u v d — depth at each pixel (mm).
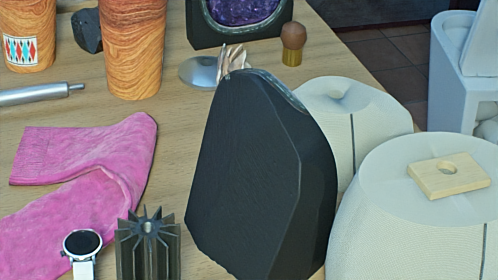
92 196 631
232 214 573
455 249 496
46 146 683
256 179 554
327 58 862
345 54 873
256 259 563
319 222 553
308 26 922
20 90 721
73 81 789
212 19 847
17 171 652
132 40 731
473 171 530
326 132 659
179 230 503
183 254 597
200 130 733
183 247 603
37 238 588
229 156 571
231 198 572
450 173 540
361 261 513
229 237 578
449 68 2081
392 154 552
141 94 766
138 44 735
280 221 545
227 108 581
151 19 728
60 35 867
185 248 602
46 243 584
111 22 725
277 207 545
